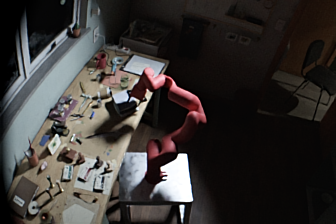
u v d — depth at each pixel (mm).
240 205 2368
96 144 1287
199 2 2259
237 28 2539
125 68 1763
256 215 2375
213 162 2537
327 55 4047
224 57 2738
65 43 1235
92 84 1518
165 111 2644
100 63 1602
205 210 2170
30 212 784
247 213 2346
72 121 1268
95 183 1136
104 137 1346
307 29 3721
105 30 1765
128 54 1882
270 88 3725
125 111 1504
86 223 986
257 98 3139
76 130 1253
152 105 2605
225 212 2251
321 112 3867
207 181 2369
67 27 1248
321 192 2769
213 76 2874
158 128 2466
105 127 1390
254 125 3123
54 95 1222
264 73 2941
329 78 3615
